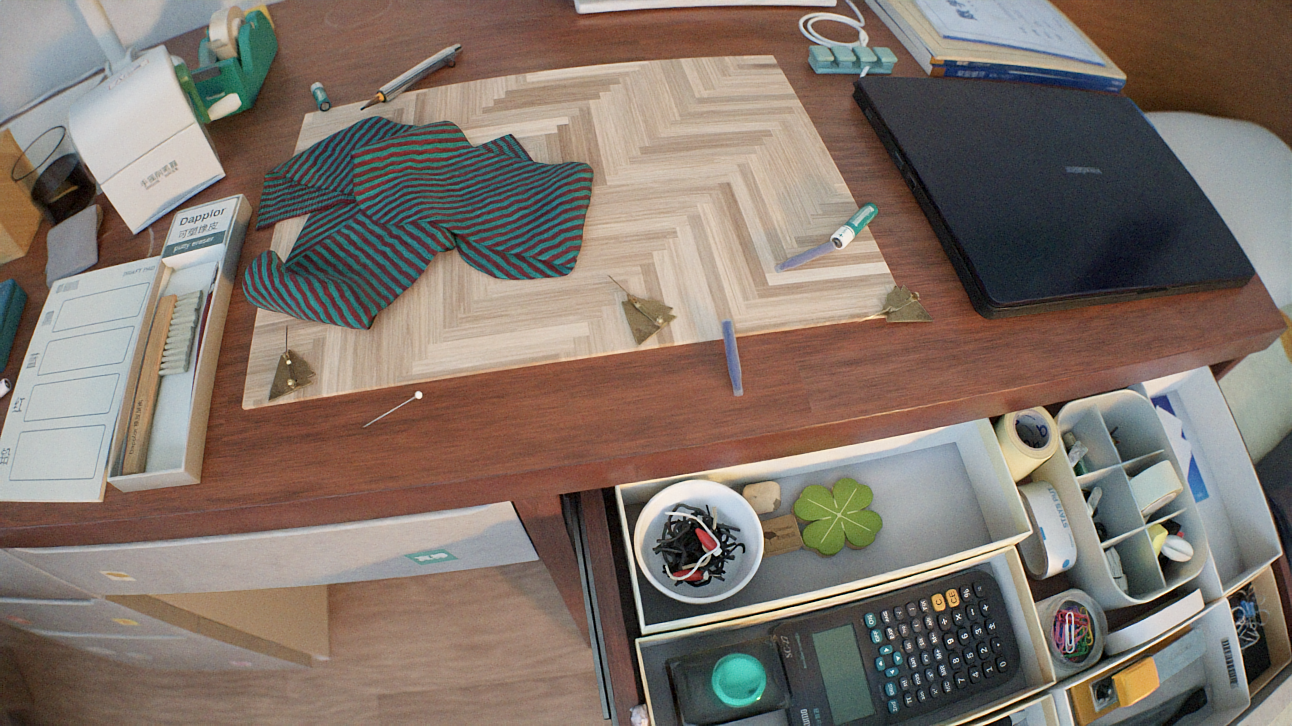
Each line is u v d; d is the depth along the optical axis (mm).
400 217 374
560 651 960
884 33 533
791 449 350
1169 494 364
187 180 399
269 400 324
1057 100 468
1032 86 475
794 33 521
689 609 390
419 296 361
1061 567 377
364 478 308
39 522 281
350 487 305
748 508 384
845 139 444
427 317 354
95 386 324
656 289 366
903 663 359
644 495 414
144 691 861
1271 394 581
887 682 355
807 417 330
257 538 352
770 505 414
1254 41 696
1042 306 360
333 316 336
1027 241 374
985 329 362
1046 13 550
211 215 377
